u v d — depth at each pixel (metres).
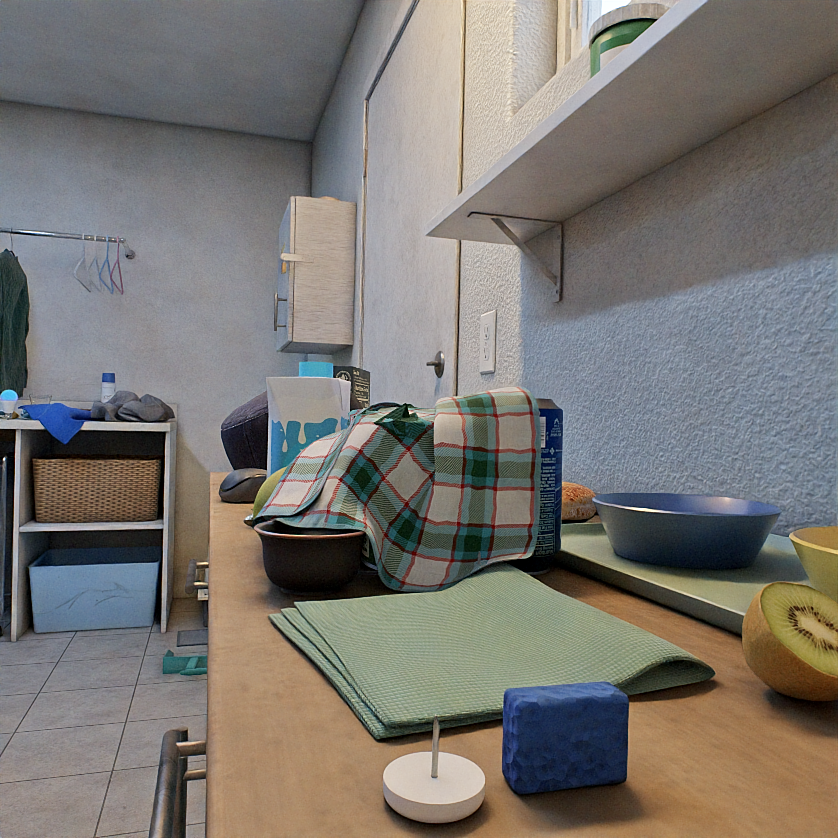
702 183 0.740
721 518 0.471
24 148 3.379
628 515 0.500
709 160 0.731
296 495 0.456
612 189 0.882
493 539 0.445
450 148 1.503
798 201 0.618
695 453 0.742
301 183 3.760
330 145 3.166
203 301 3.621
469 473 0.447
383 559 0.429
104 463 3.022
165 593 3.021
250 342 3.690
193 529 3.614
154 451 3.558
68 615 3.000
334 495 0.421
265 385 3.714
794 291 0.620
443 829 0.178
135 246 3.525
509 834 0.177
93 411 2.983
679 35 0.529
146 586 3.081
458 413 0.457
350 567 0.406
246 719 0.240
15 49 2.873
